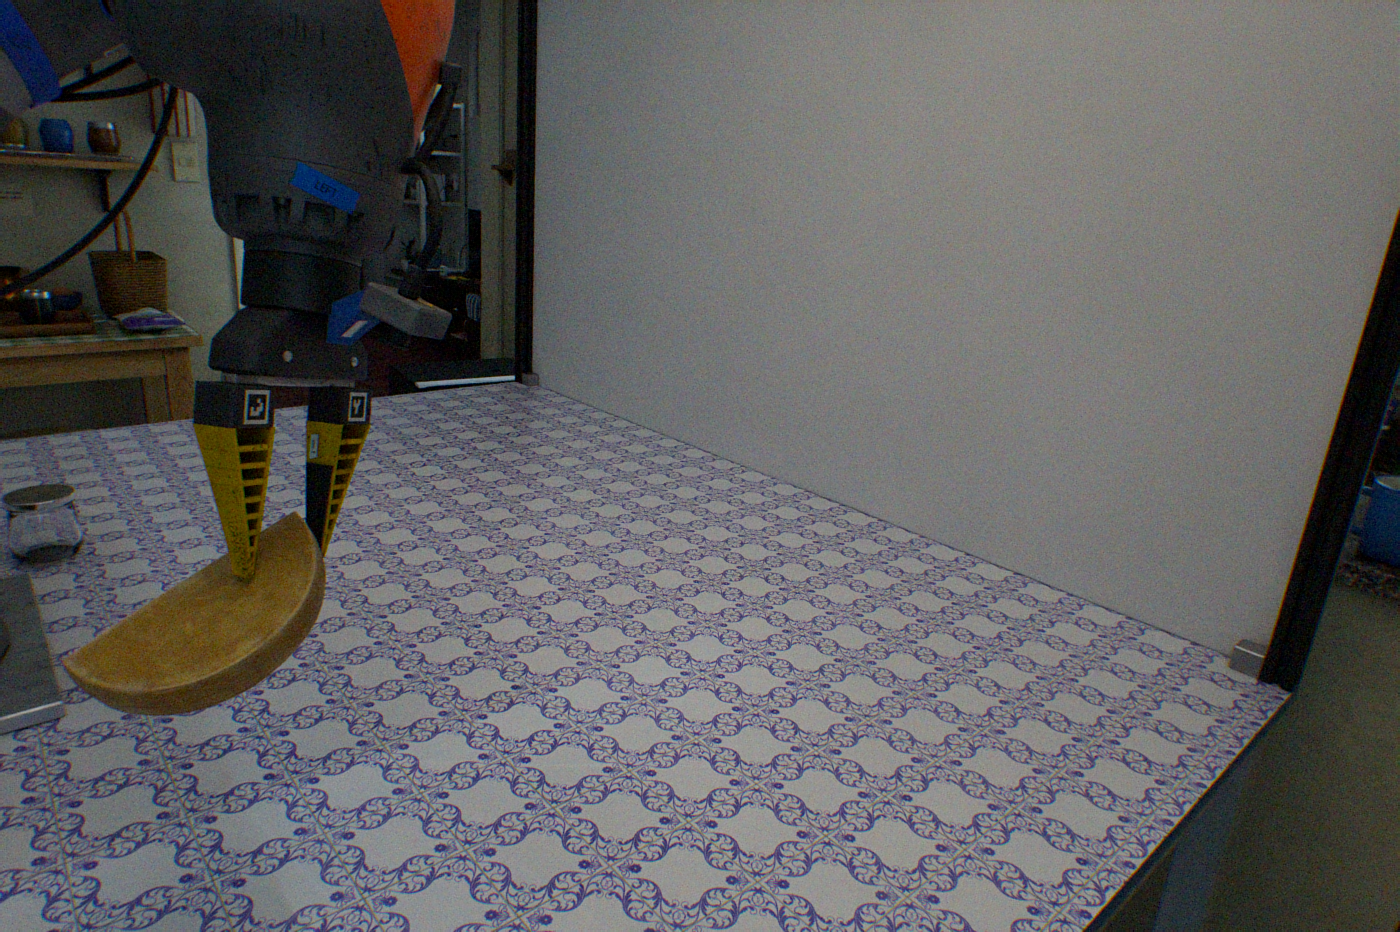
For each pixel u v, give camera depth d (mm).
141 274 2365
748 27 1318
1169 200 906
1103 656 912
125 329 2269
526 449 1489
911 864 609
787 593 1015
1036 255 1027
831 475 1327
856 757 724
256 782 648
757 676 837
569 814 637
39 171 2439
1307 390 837
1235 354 881
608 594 985
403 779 662
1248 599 905
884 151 1167
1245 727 798
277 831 601
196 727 706
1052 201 1002
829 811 657
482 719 743
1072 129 972
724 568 1072
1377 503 885
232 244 2807
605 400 1759
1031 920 566
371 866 577
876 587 1045
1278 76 817
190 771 654
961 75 1065
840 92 1207
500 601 953
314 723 722
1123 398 974
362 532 1108
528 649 859
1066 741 761
